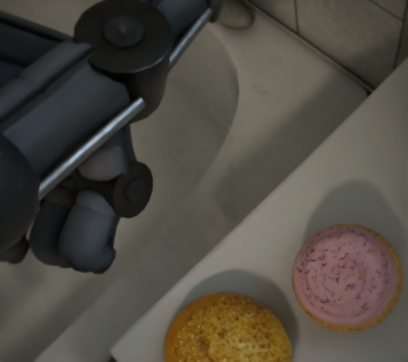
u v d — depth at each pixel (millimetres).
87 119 68
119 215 101
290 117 623
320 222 324
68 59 66
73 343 573
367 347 291
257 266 322
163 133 1111
